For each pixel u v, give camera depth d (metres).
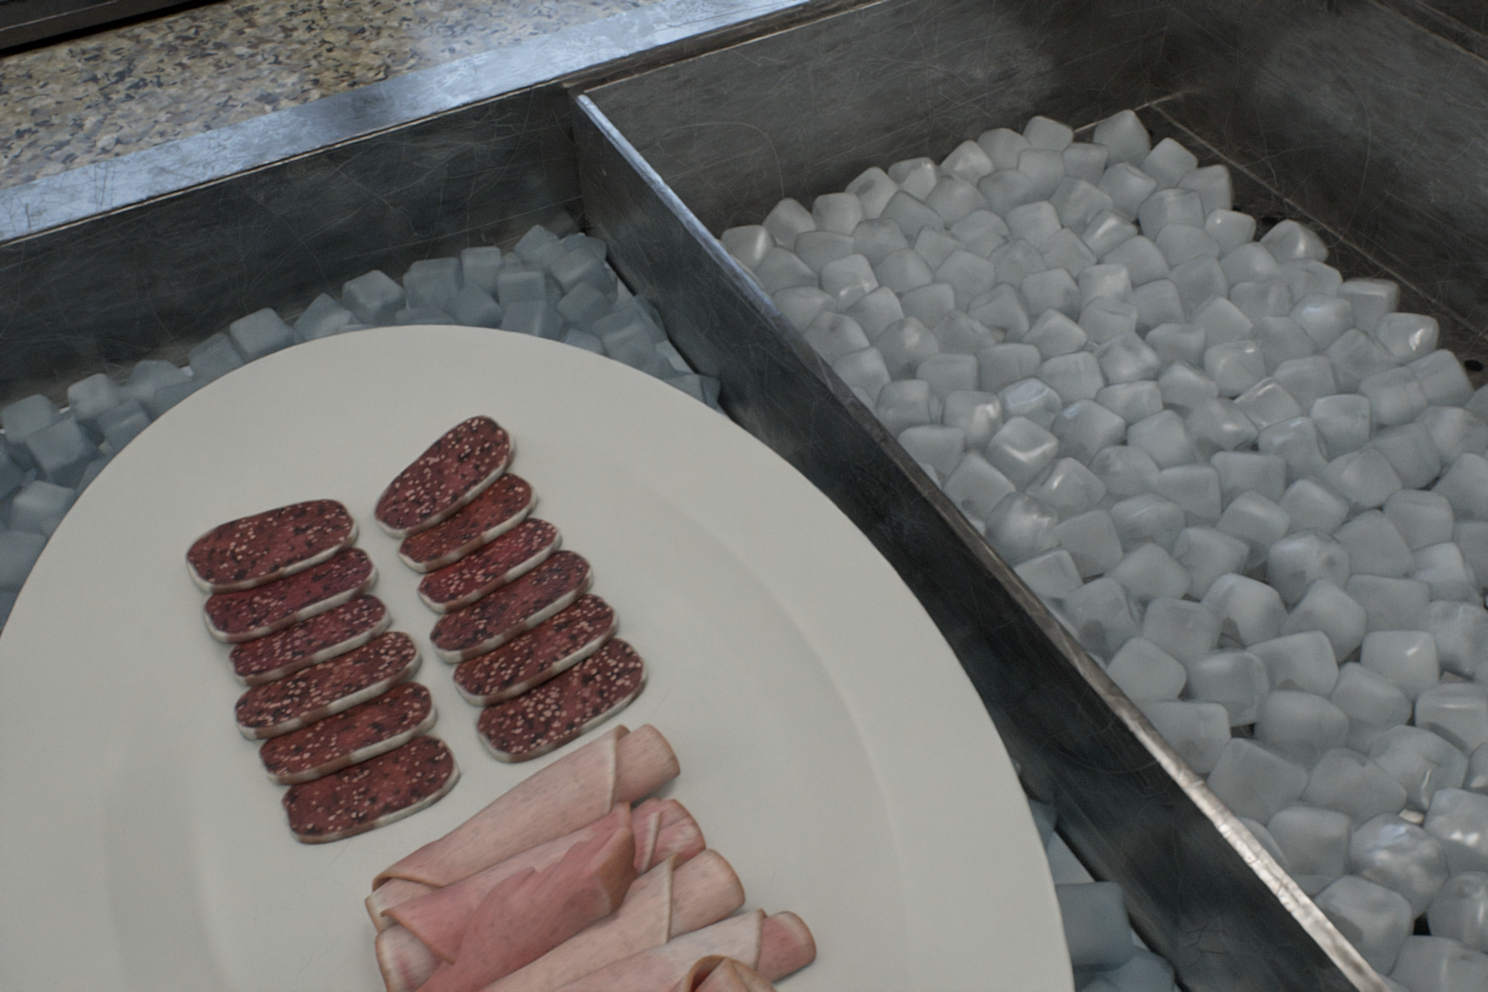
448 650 0.387
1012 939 0.314
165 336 0.538
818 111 0.623
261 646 0.392
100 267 0.505
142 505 0.417
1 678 0.370
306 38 0.580
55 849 0.339
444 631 0.394
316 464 0.436
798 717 0.372
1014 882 0.323
